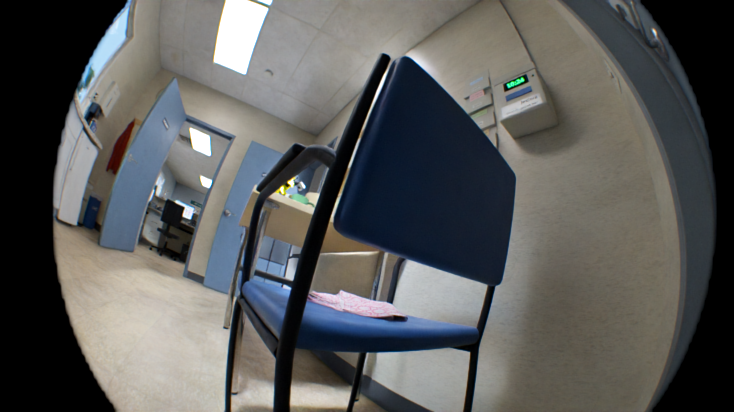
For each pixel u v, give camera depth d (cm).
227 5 136.9
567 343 41.8
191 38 167.4
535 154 69.4
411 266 101.0
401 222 29.3
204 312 132.6
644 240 32.3
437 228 33.6
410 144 30.5
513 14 94.1
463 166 38.3
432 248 32.9
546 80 70.4
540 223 61.7
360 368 72.6
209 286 227.9
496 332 60.5
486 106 93.5
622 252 37.6
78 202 68.1
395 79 30.0
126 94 141.9
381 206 27.4
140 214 184.8
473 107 99.3
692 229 10.8
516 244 66.5
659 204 28.7
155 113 155.2
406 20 164.8
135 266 134.1
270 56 217.4
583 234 49.1
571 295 46.6
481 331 49.1
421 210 31.6
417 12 154.4
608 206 44.2
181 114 219.2
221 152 474.1
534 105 61.0
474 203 40.2
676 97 11.7
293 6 154.1
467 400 42.3
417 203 31.1
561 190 58.4
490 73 98.9
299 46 204.6
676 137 14.5
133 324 51.9
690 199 11.8
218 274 238.1
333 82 256.0
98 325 26.4
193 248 237.6
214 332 105.1
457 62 125.6
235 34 178.8
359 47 202.9
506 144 81.1
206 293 196.6
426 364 74.7
